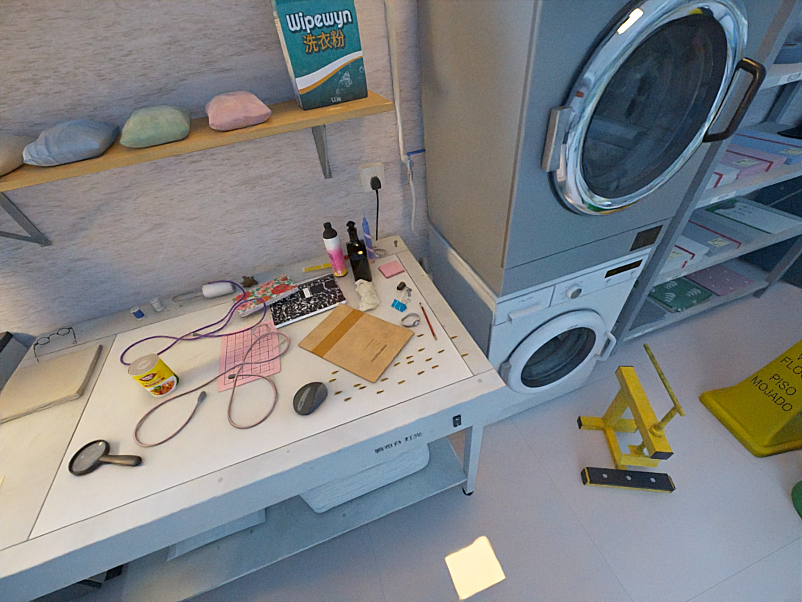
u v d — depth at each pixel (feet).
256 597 4.017
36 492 2.476
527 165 2.391
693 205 3.997
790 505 4.088
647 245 3.494
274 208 3.986
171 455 2.577
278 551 3.776
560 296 3.640
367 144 3.875
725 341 5.927
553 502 4.397
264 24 2.956
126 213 3.518
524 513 4.343
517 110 2.209
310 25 2.550
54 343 3.744
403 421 2.563
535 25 1.862
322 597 3.947
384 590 3.929
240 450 2.542
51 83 2.759
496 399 2.784
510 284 3.167
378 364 2.969
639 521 4.141
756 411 4.520
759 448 4.465
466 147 2.986
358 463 2.693
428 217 4.508
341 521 3.927
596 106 2.121
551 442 4.972
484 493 4.569
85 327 3.897
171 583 3.668
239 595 4.049
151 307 4.042
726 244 5.188
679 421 4.987
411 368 2.930
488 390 2.678
